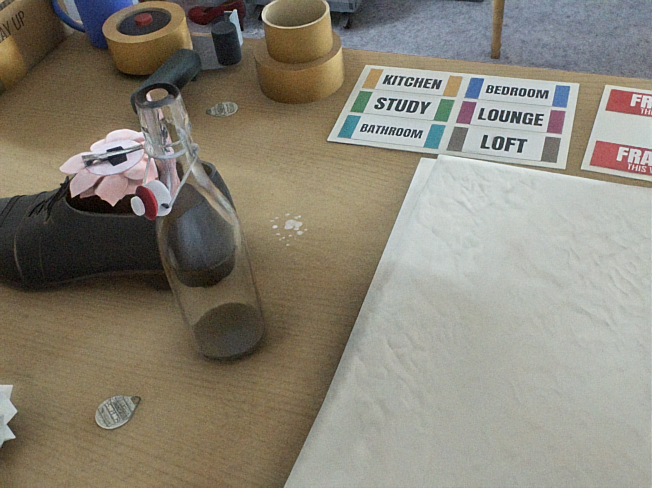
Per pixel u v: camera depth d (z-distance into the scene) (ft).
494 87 3.055
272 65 3.055
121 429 2.093
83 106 3.270
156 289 2.457
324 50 3.056
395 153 2.829
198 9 8.865
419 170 2.634
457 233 2.396
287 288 2.403
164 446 2.042
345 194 2.694
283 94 3.103
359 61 3.305
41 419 2.143
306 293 2.380
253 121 3.066
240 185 2.788
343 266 2.446
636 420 1.875
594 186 2.486
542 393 1.956
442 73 3.167
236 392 2.142
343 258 2.472
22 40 3.446
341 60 3.135
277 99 3.138
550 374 1.994
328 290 2.380
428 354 2.078
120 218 2.257
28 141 3.124
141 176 2.214
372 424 1.941
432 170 2.625
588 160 2.687
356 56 3.336
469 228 2.407
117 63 3.356
